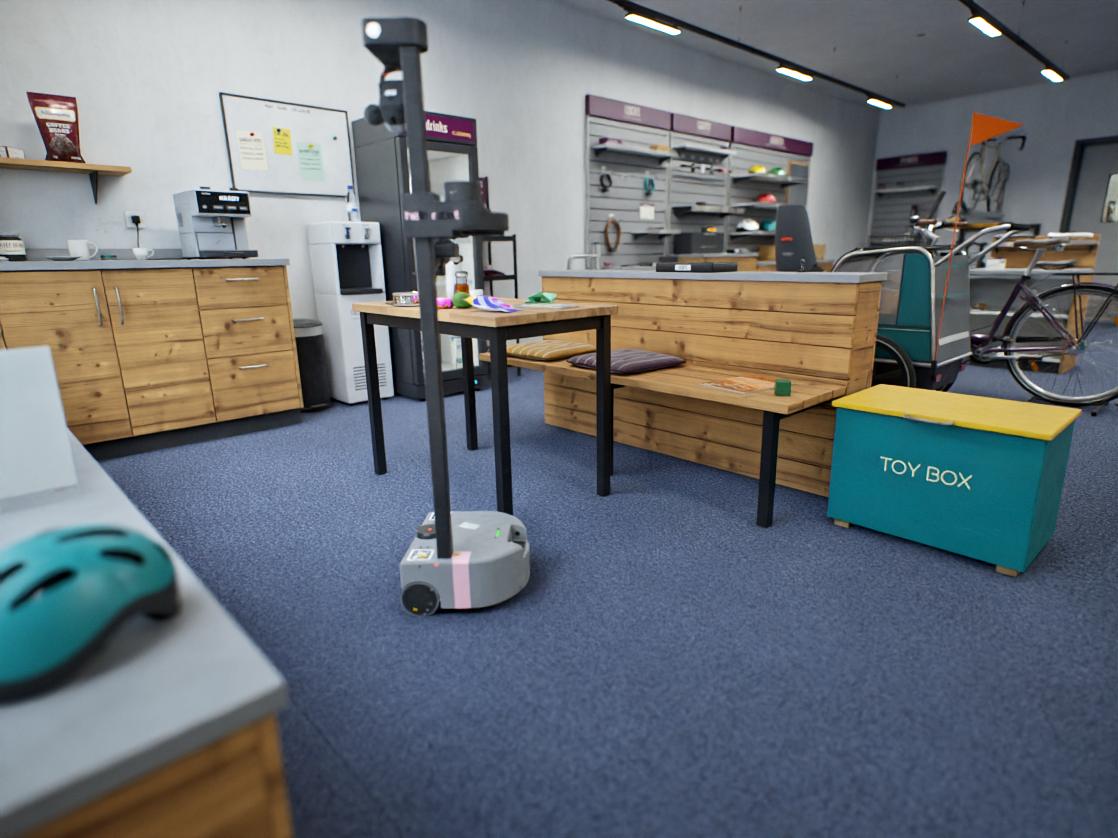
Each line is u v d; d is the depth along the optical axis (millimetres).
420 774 1193
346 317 3973
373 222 3992
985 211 7878
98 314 2907
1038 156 8121
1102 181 7910
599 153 5594
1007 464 1812
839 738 1265
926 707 1348
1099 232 8014
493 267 5115
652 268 5781
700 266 2692
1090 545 2066
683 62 6237
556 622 1671
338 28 4004
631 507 2413
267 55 3761
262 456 3106
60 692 711
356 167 4175
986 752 1229
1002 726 1295
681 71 6240
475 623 1672
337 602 1786
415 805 1127
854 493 2146
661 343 2897
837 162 8707
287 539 2189
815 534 2164
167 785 662
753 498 2484
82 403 2955
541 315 2108
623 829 1074
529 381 4824
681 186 6488
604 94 5607
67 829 608
